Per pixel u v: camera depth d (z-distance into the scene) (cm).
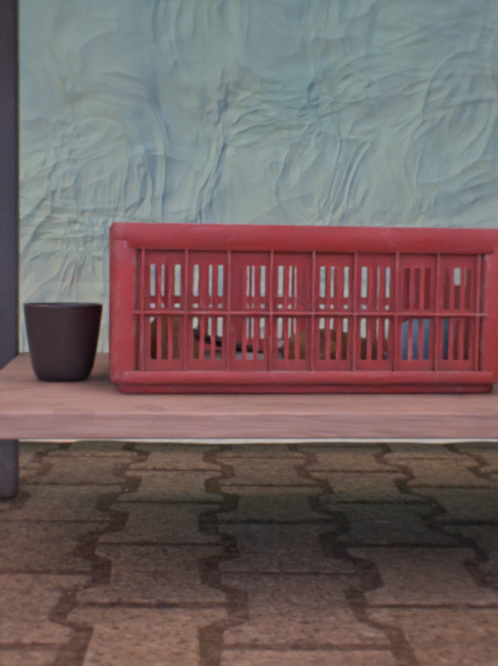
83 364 126.0
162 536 139.2
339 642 102.9
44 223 191.9
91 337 126.0
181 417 104.7
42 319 124.0
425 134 196.1
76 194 192.7
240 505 156.5
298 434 105.8
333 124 194.6
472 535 141.9
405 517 150.9
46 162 191.9
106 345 193.7
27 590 116.5
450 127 196.1
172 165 193.3
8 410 104.0
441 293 119.6
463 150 196.5
